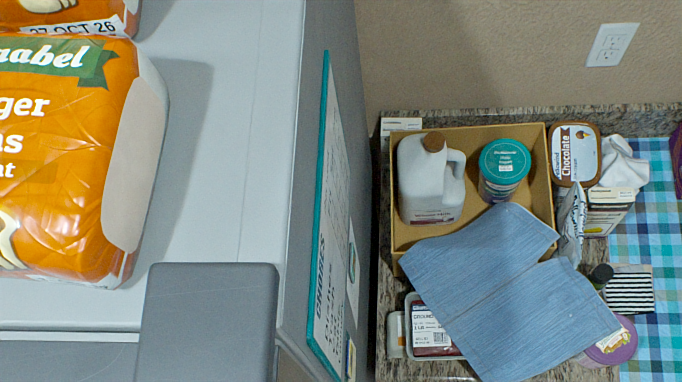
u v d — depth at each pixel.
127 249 0.465
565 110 1.304
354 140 1.048
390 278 1.350
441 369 1.280
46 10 0.500
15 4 0.494
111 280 0.457
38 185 0.414
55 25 0.516
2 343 0.490
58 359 0.480
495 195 1.308
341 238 0.816
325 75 0.656
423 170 1.186
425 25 1.099
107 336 0.485
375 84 1.270
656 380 1.222
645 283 1.255
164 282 0.452
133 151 0.457
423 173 1.188
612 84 1.237
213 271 0.450
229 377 0.426
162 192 0.507
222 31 0.547
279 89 0.522
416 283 1.208
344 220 0.851
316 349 0.607
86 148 0.415
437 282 1.204
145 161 0.477
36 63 0.437
